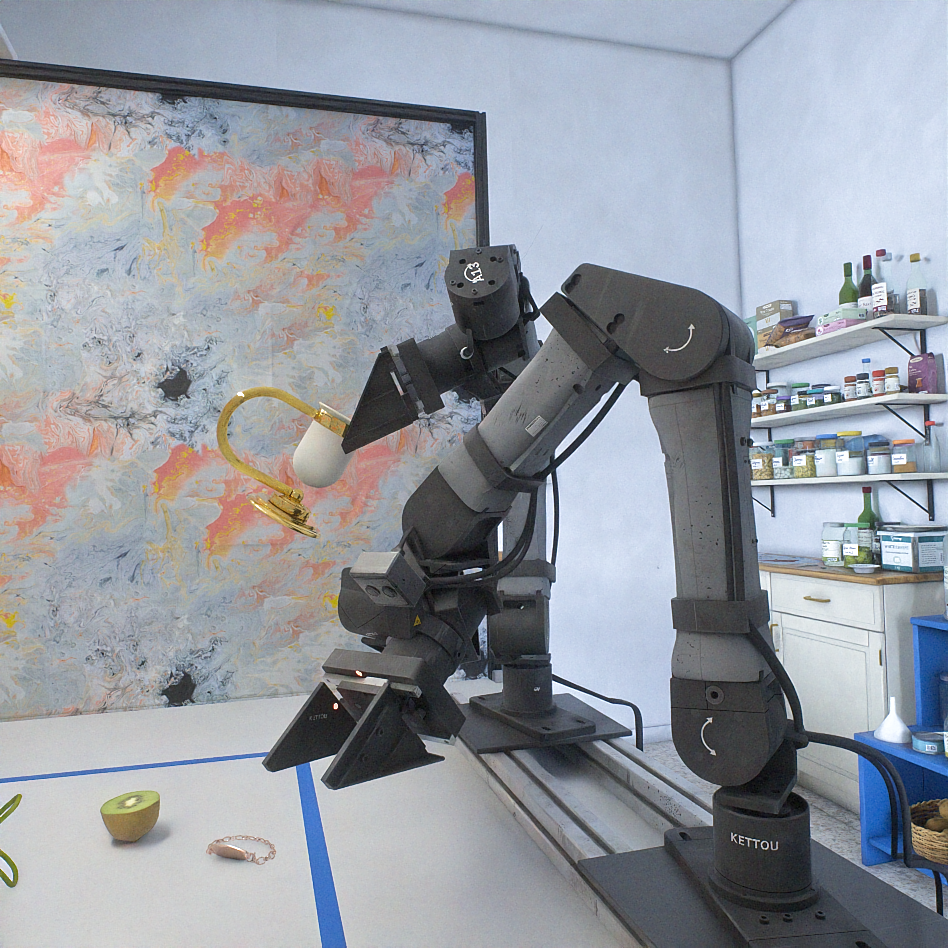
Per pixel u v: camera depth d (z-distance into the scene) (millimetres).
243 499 1259
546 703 926
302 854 694
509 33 3521
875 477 2662
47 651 1172
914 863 524
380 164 1343
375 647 678
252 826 757
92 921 587
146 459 1221
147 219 1236
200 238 1257
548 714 921
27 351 1181
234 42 3188
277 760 546
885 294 2669
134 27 3084
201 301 1253
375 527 1315
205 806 810
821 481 2919
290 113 1304
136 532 1213
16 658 1160
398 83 3370
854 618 2619
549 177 3546
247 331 1271
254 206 1282
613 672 3532
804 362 3366
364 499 1312
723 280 3773
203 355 1251
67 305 1199
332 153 1321
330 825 755
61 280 1198
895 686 2517
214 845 685
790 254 3440
